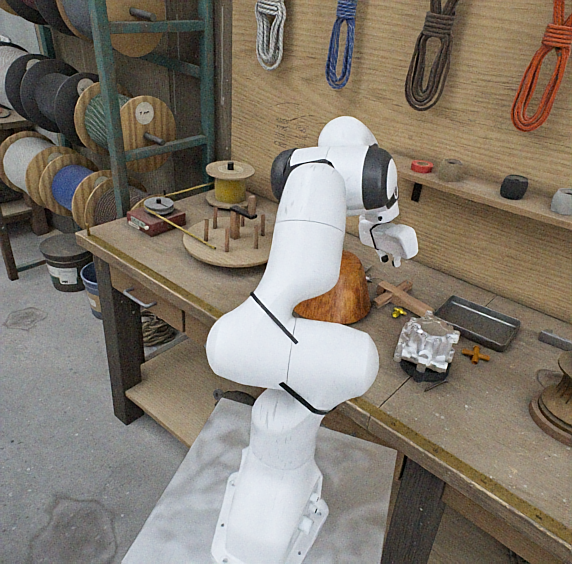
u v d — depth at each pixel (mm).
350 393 752
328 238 772
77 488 2017
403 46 1590
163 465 2117
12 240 3513
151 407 2106
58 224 3618
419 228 1772
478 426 1201
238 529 844
